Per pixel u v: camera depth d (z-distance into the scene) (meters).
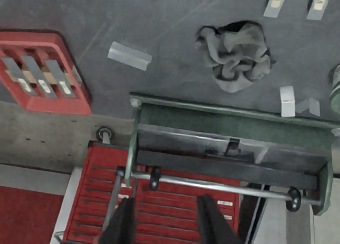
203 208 0.108
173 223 2.522
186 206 2.583
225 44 0.723
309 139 0.916
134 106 0.950
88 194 2.600
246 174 0.965
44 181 3.798
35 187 3.763
